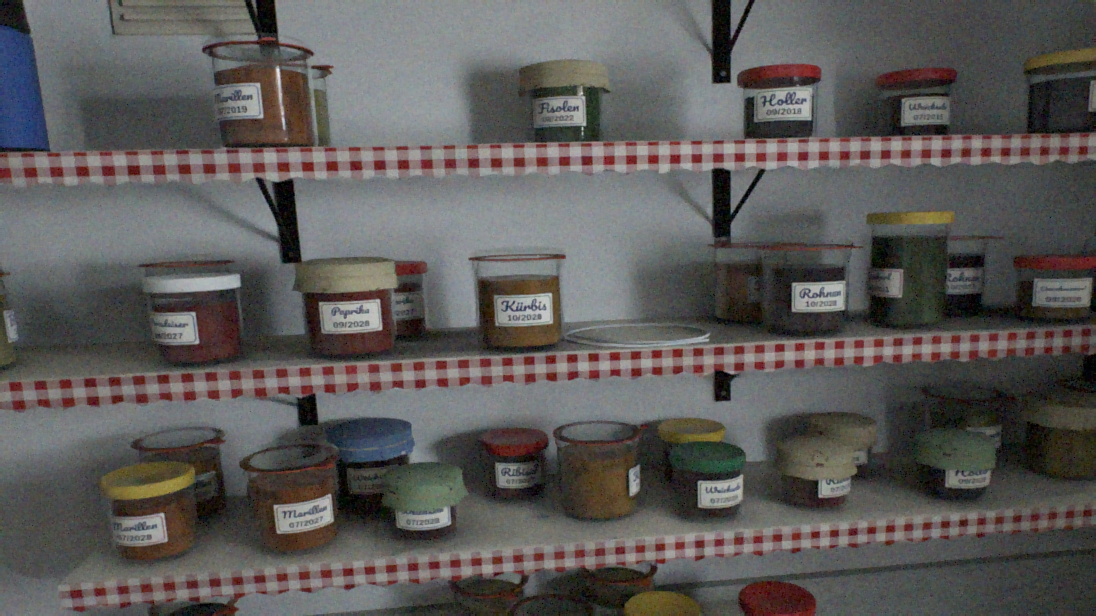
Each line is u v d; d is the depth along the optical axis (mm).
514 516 1042
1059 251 1244
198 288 863
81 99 1032
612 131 1124
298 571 914
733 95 1136
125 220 1066
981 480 1035
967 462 1023
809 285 952
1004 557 1333
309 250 1103
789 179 1169
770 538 982
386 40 1065
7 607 1143
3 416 1093
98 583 888
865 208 1192
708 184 1155
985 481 1040
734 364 934
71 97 1030
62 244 1062
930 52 1160
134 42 1027
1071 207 1233
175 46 1034
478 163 854
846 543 997
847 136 1168
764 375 1221
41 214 1052
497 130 1104
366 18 1056
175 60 1037
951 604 1339
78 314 1081
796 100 910
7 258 1056
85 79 1028
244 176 827
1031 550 1340
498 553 941
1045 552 1344
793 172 1168
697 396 1214
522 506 1077
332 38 1056
